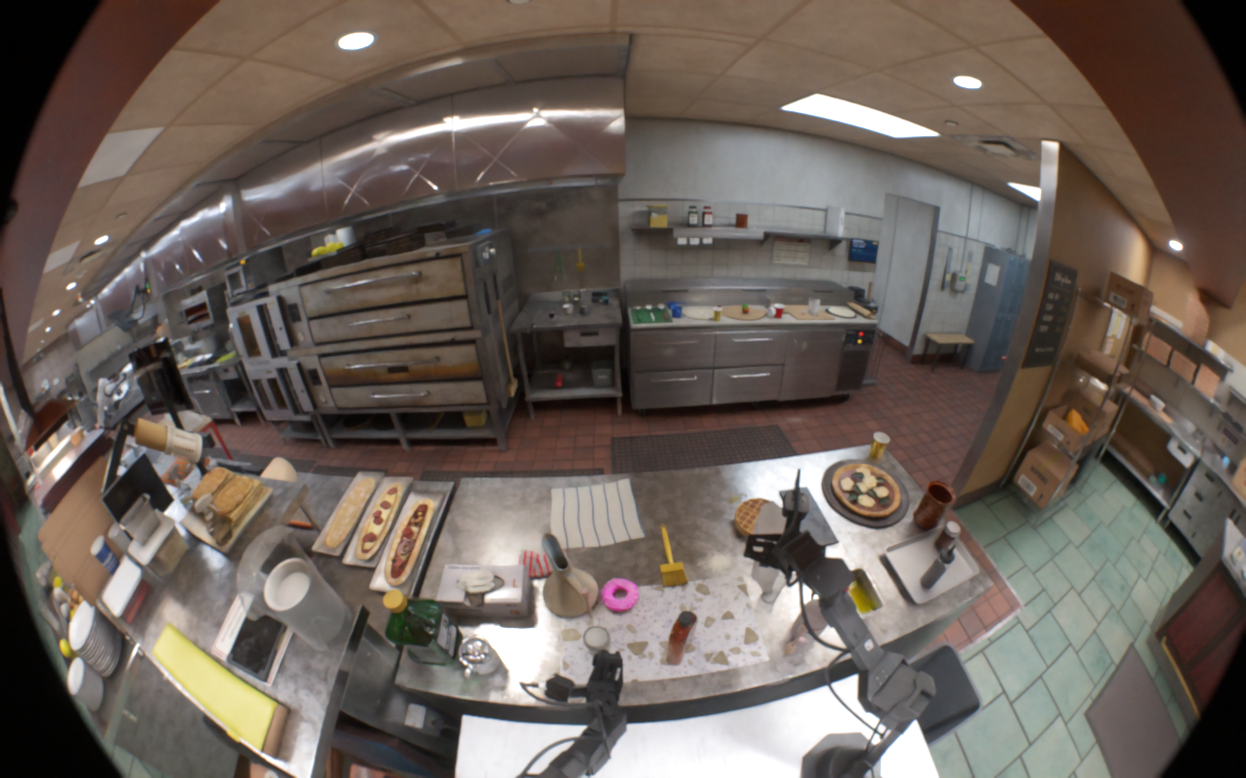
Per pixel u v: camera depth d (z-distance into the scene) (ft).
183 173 2.551
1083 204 3.379
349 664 1.582
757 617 2.771
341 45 2.159
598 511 4.012
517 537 3.633
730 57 4.398
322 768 0.794
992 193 10.562
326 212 5.472
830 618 1.393
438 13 2.335
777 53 3.974
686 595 3.037
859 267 11.959
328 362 7.687
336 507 3.605
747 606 2.881
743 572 3.229
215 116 1.867
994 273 11.452
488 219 10.237
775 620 2.720
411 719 1.903
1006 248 11.808
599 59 4.352
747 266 11.699
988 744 1.967
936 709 2.435
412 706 2.022
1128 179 2.044
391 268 6.921
